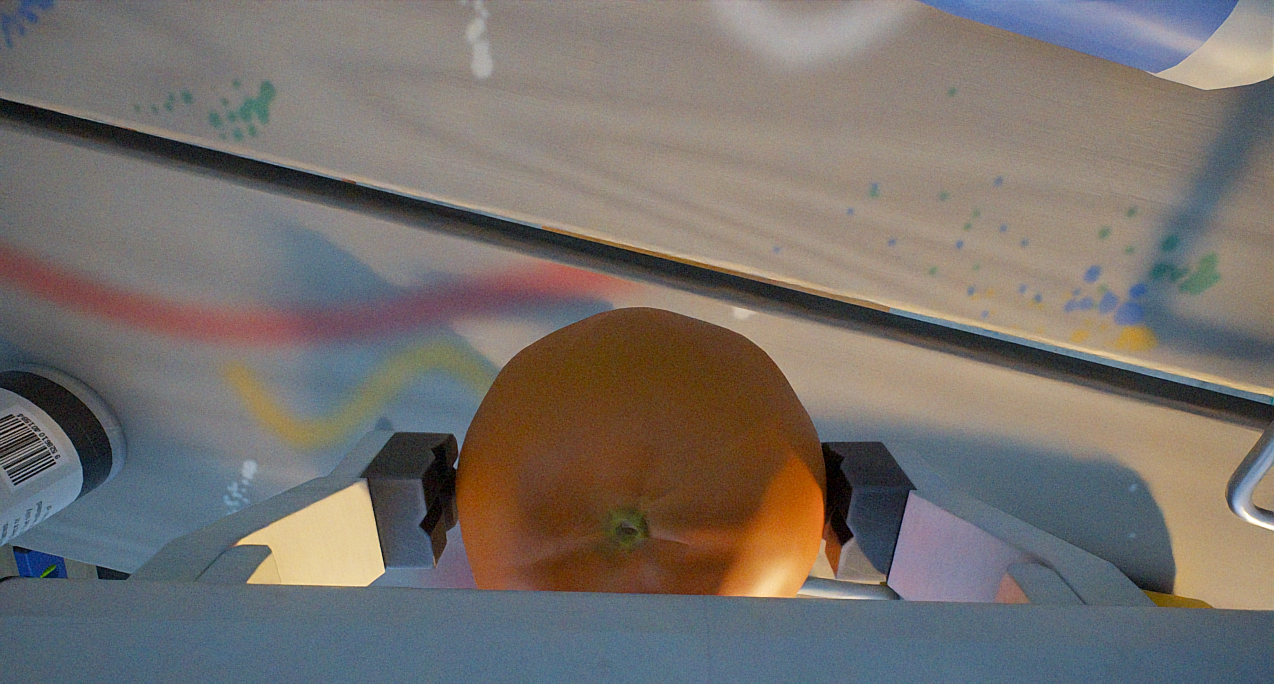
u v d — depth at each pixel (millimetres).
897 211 208
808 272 219
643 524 80
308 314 246
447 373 251
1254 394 886
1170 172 195
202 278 245
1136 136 192
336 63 207
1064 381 226
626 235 220
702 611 54
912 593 90
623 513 80
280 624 51
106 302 252
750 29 190
